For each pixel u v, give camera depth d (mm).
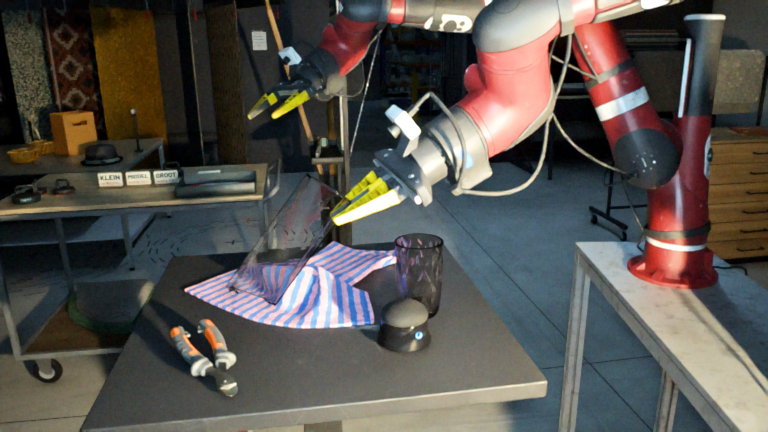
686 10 6947
